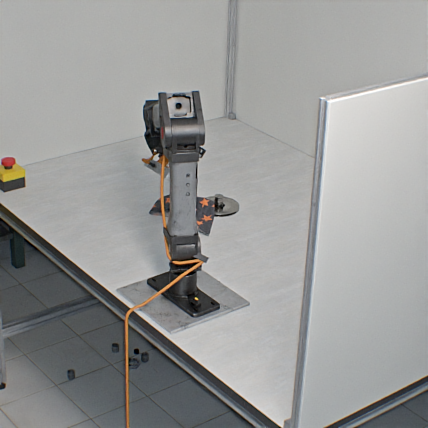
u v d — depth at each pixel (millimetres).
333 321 1776
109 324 3495
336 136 1596
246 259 2465
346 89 2853
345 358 1842
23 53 2775
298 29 2951
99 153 3016
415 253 1852
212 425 3014
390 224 1770
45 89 2865
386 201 1738
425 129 1731
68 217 2634
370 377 1918
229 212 2671
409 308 1909
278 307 2272
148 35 3013
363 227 1726
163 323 2181
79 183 2823
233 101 3294
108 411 3057
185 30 3091
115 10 2907
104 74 2971
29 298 3626
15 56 2763
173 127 2124
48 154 2957
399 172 1730
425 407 3118
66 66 2879
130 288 2307
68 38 2846
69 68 2888
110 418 3025
